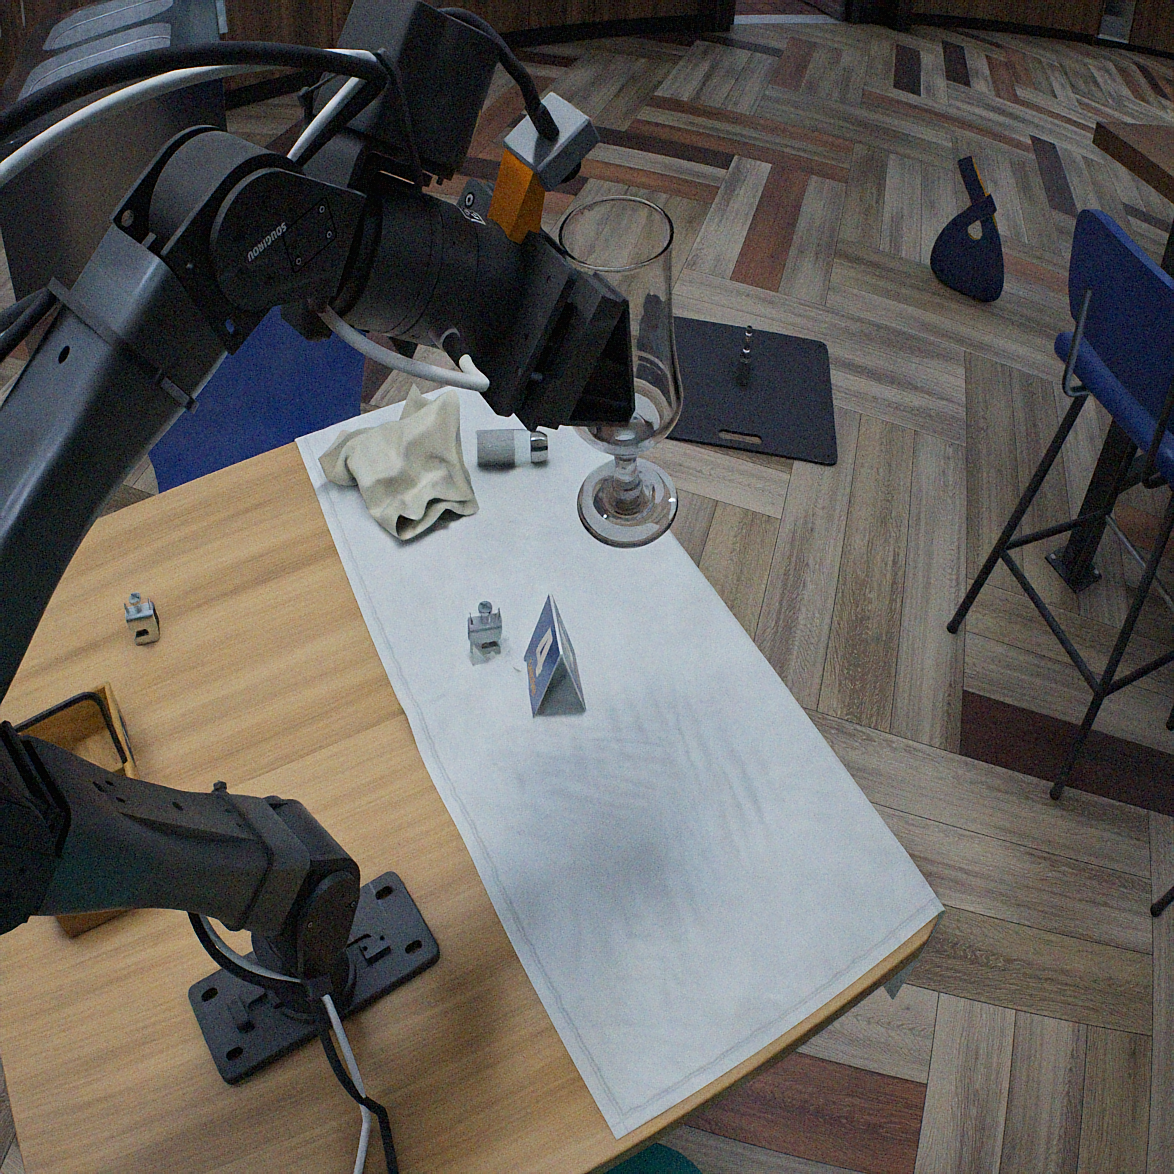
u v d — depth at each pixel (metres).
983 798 1.699
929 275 3.012
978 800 1.696
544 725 0.815
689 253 2.952
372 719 0.808
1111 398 1.422
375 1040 0.626
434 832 0.742
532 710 0.821
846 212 3.266
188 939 0.659
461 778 0.775
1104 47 6.287
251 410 1.405
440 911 0.698
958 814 1.675
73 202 1.766
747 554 2.087
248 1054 0.597
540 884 0.718
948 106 4.299
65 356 0.315
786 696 0.843
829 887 0.726
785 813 0.769
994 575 2.093
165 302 0.311
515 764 0.787
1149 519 2.276
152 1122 0.560
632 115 3.732
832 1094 1.335
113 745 0.757
